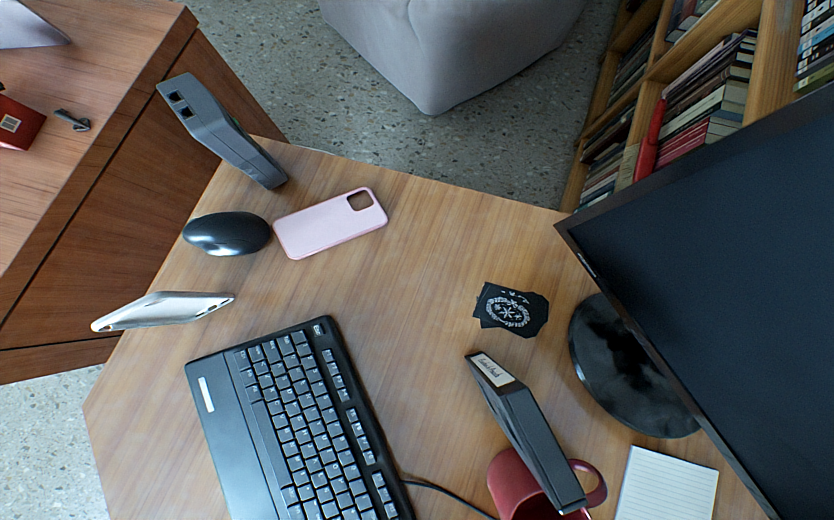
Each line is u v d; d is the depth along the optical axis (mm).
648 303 328
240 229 435
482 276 473
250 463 405
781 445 275
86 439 1057
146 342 448
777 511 318
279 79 1372
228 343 448
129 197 575
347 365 423
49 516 1007
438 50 920
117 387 434
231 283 467
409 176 507
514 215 495
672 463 416
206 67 628
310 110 1339
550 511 387
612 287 366
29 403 1079
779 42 530
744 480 334
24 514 1008
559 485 250
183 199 693
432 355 447
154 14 537
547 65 1400
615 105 1038
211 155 723
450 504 407
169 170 633
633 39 1256
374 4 975
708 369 303
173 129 609
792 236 190
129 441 420
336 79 1374
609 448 423
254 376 417
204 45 607
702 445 425
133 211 592
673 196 243
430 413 431
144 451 417
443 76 1035
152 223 641
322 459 393
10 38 502
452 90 1141
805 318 206
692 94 758
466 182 1273
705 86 722
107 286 597
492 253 481
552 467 253
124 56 518
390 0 925
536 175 1283
